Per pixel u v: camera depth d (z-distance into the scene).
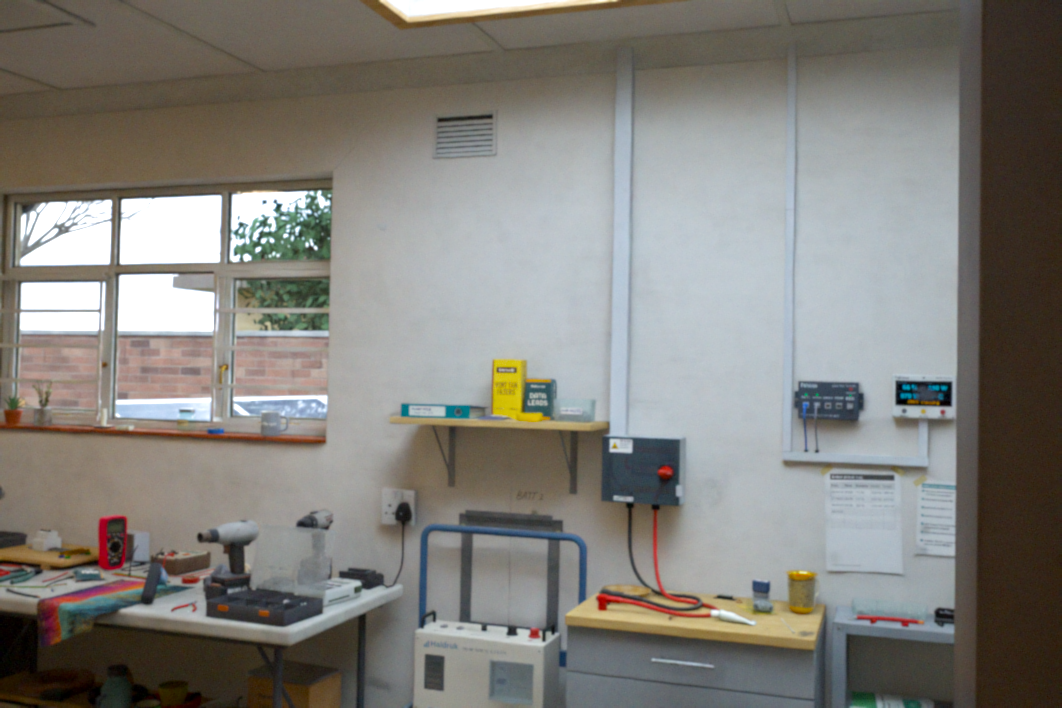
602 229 3.337
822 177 3.117
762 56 3.180
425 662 3.204
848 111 3.097
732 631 2.712
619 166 3.283
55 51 3.507
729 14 3.018
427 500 3.511
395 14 3.017
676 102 3.272
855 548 3.049
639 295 3.290
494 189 3.466
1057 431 0.350
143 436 3.904
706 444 3.206
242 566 3.192
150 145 3.936
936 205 3.009
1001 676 0.353
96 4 3.043
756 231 3.176
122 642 3.905
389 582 3.548
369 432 3.591
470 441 3.466
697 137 3.246
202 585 3.388
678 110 3.269
